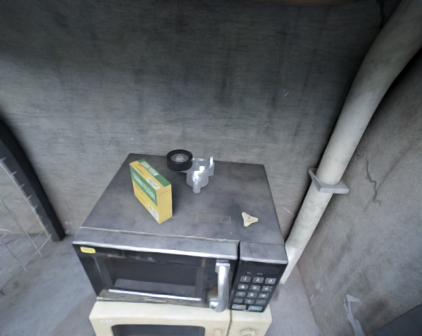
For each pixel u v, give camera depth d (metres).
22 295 0.881
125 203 0.547
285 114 0.710
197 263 0.466
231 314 0.602
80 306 0.840
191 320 0.587
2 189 0.919
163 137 0.766
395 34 0.490
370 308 0.608
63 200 0.953
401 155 0.526
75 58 0.625
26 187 0.855
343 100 0.679
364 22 0.569
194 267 0.482
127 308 0.590
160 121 0.732
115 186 0.595
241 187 0.627
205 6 0.550
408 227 0.507
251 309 0.576
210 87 0.666
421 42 0.492
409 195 0.505
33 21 0.588
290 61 0.620
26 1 0.571
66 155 0.817
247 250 0.464
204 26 0.575
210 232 0.493
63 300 0.857
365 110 0.566
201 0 0.543
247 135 0.755
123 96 0.687
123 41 0.598
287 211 0.962
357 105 0.568
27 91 0.685
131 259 0.471
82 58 0.625
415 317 0.479
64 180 0.887
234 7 0.550
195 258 0.456
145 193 0.502
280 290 0.937
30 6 0.574
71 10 0.566
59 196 0.939
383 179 0.568
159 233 0.482
